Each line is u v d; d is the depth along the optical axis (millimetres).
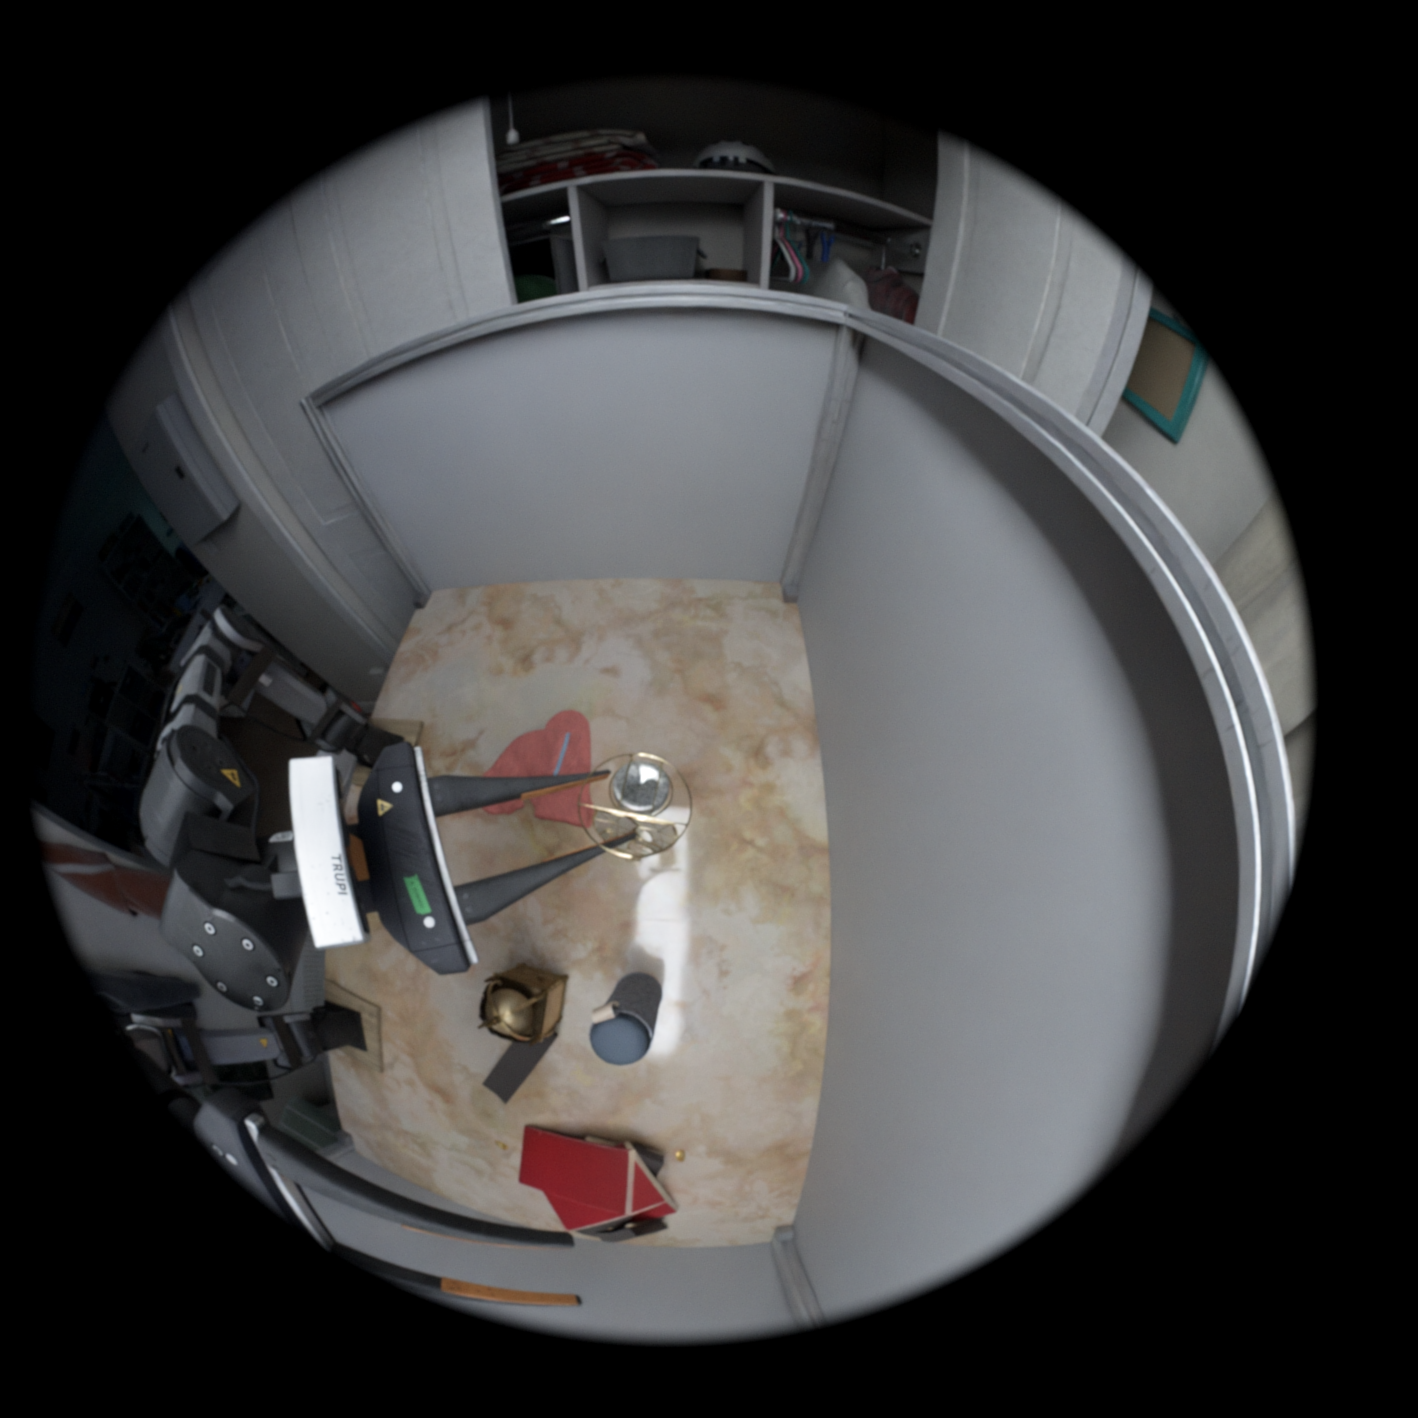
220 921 63
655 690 652
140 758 1319
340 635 1018
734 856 523
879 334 223
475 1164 255
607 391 422
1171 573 53
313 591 810
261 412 328
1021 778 179
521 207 282
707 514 624
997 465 171
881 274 372
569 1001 427
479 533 657
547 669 678
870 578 409
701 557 717
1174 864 53
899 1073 208
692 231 473
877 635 400
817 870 507
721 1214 217
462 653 705
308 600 842
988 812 208
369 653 1125
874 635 408
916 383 232
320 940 95
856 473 410
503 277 280
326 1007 357
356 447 432
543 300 271
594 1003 427
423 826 188
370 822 173
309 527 650
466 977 435
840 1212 132
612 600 750
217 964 56
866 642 430
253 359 205
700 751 599
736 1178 265
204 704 136
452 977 433
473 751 607
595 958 459
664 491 584
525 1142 283
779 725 616
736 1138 310
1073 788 133
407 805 189
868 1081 249
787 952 454
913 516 299
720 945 465
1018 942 147
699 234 482
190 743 96
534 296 484
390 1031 372
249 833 115
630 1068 378
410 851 177
